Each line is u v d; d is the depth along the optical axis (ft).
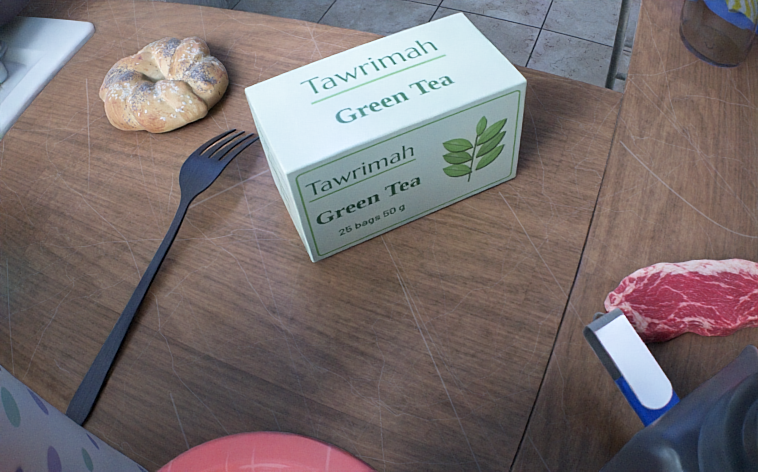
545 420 0.921
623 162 1.184
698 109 1.250
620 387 0.817
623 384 0.809
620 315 0.850
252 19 1.550
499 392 0.955
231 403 0.984
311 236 1.056
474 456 0.902
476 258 1.094
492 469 0.888
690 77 1.308
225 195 1.226
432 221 1.146
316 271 1.110
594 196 1.145
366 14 6.322
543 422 0.920
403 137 0.965
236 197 1.220
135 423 0.974
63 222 1.232
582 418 0.916
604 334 0.837
